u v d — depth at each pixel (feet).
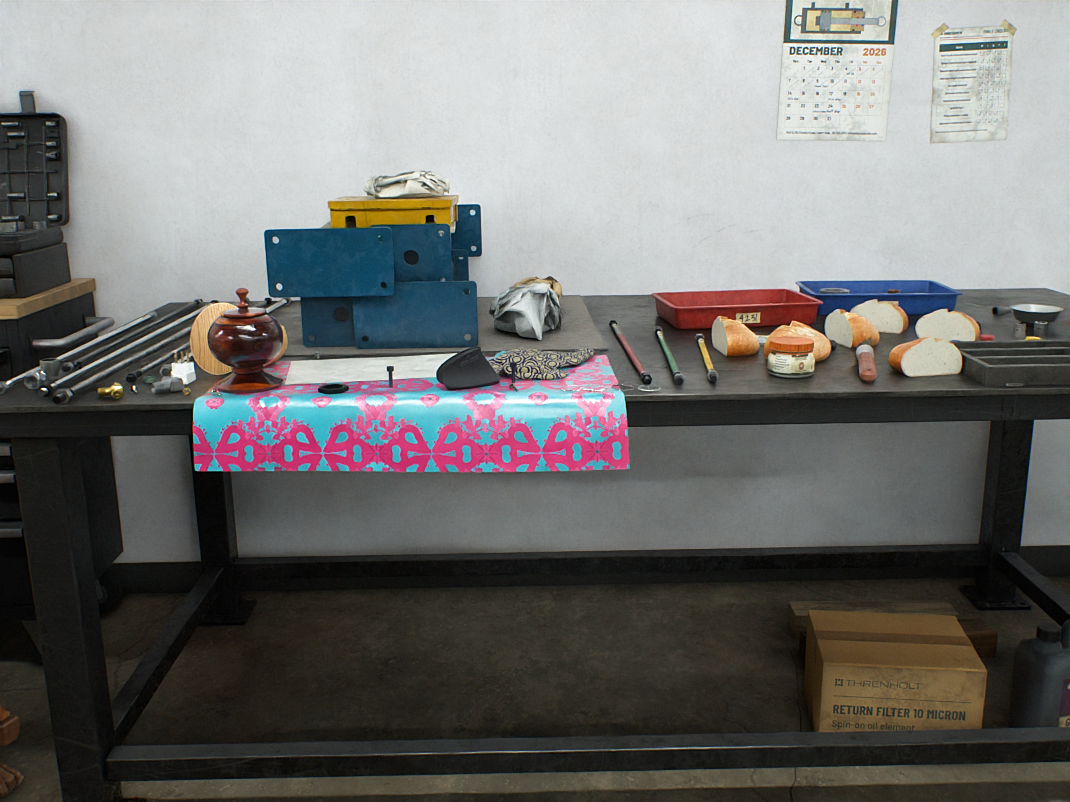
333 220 7.408
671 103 9.295
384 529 10.259
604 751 6.699
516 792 7.157
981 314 8.242
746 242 9.609
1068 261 9.690
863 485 10.209
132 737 7.885
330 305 7.227
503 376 6.365
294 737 7.853
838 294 8.182
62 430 5.938
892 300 8.201
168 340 7.392
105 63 9.150
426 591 10.328
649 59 9.200
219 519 9.534
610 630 9.461
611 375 6.347
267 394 5.963
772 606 9.888
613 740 6.797
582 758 6.709
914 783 7.188
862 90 9.280
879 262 9.670
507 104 9.279
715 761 6.727
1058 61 9.249
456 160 9.394
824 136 9.374
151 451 10.031
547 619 9.694
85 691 6.483
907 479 10.200
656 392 5.939
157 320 8.262
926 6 9.120
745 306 7.732
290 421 5.842
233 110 9.262
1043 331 7.178
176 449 10.030
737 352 6.839
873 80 9.260
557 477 10.149
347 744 6.798
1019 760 6.754
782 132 9.361
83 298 9.262
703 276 9.682
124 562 10.310
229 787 7.260
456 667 8.847
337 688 8.540
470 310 7.149
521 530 10.280
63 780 6.636
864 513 10.282
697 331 7.723
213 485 9.452
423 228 7.186
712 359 6.772
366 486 10.147
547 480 10.155
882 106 9.316
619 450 5.864
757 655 8.971
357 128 9.314
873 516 10.291
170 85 9.203
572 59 9.192
